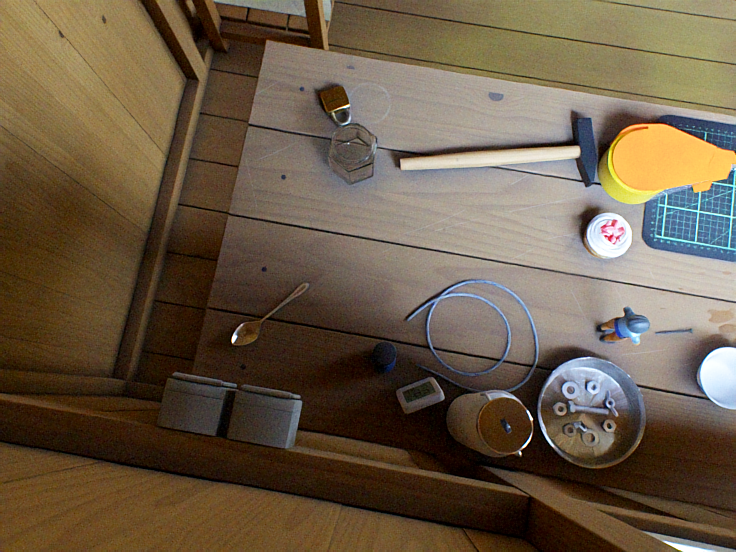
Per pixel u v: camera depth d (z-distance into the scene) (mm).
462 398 861
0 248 1180
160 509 463
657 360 964
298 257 992
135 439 630
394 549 471
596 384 935
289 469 624
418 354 964
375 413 948
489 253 994
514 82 1047
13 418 633
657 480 932
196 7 1790
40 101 1225
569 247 996
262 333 970
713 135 1027
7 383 1206
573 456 921
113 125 1529
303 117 1035
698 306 979
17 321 1276
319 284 984
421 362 962
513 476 823
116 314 1725
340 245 996
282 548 409
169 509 463
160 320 1856
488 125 1033
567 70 2005
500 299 980
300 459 626
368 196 1011
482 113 1037
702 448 940
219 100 1984
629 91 1992
